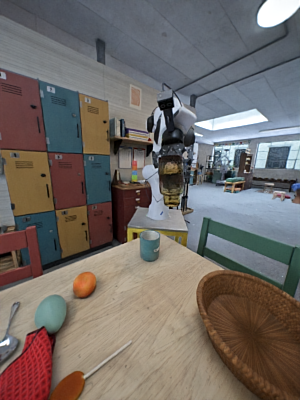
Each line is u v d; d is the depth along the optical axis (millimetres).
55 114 1201
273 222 2751
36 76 1331
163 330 304
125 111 1959
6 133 1040
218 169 8190
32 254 571
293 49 1691
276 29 1450
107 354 264
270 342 278
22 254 1242
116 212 1892
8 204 1378
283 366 244
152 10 1299
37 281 420
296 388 219
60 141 1260
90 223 1586
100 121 1444
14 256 1254
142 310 344
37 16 1379
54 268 1431
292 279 485
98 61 1672
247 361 249
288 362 249
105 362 250
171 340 287
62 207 1373
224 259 661
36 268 583
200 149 9379
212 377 238
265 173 6863
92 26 1466
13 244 539
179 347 276
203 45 1665
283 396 176
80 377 229
